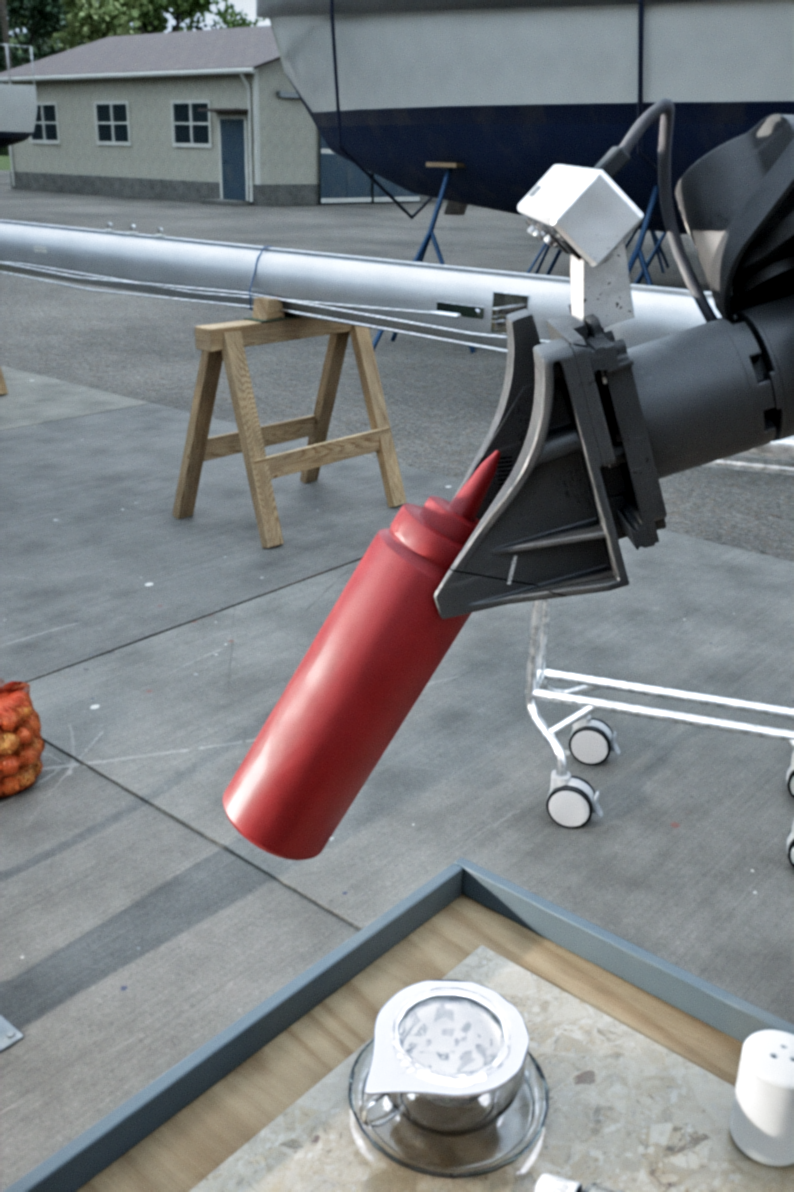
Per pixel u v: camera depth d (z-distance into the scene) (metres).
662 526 0.457
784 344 0.436
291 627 3.501
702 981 0.843
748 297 0.469
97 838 2.410
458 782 2.660
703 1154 0.730
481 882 0.962
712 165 0.456
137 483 4.956
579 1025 0.836
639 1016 0.849
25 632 3.417
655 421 0.441
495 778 2.682
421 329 3.858
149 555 4.087
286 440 4.754
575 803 2.455
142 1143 0.730
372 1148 0.729
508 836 2.454
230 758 2.740
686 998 0.848
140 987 1.986
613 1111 0.762
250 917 2.175
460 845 2.418
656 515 0.448
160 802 2.548
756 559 4.205
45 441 5.617
